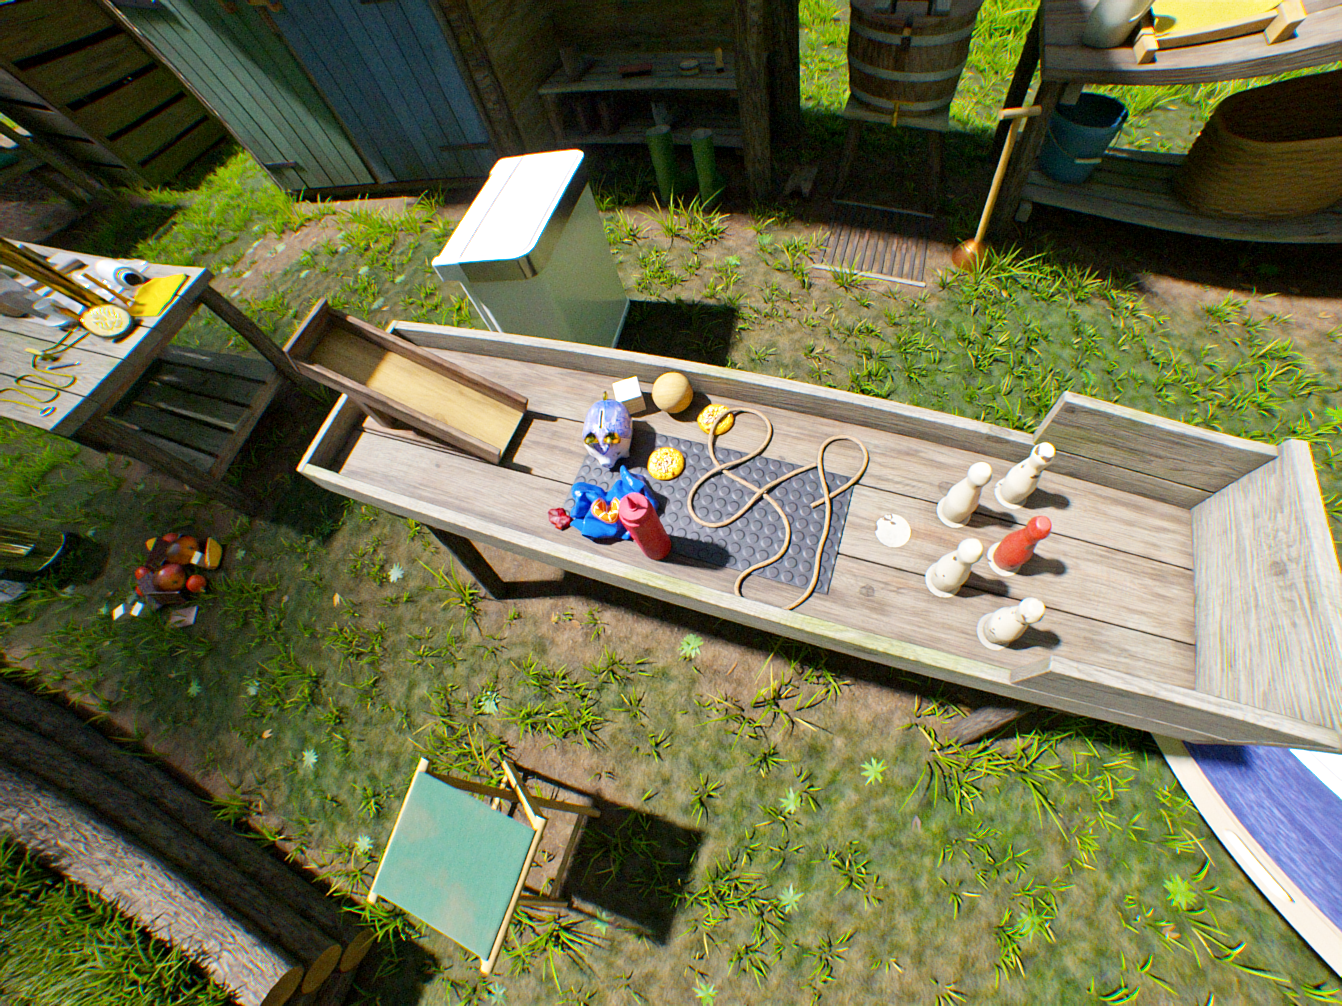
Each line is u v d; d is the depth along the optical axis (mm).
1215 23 1269
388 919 1258
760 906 1177
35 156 3284
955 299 1873
